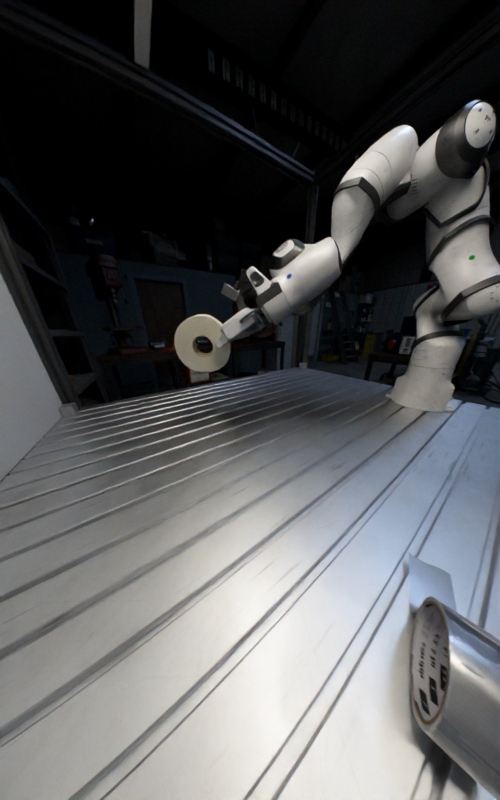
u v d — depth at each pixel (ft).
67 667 0.434
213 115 1.862
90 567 0.642
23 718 0.371
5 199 2.789
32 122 6.144
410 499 0.862
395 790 0.291
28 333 1.653
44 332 1.708
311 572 0.642
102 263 4.719
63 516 0.832
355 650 0.473
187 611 0.533
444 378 1.640
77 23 3.469
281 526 0.773
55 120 6.184
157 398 2.362
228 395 2.384
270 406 2.007
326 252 1.004
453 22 4.741
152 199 10.980
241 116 6.994
